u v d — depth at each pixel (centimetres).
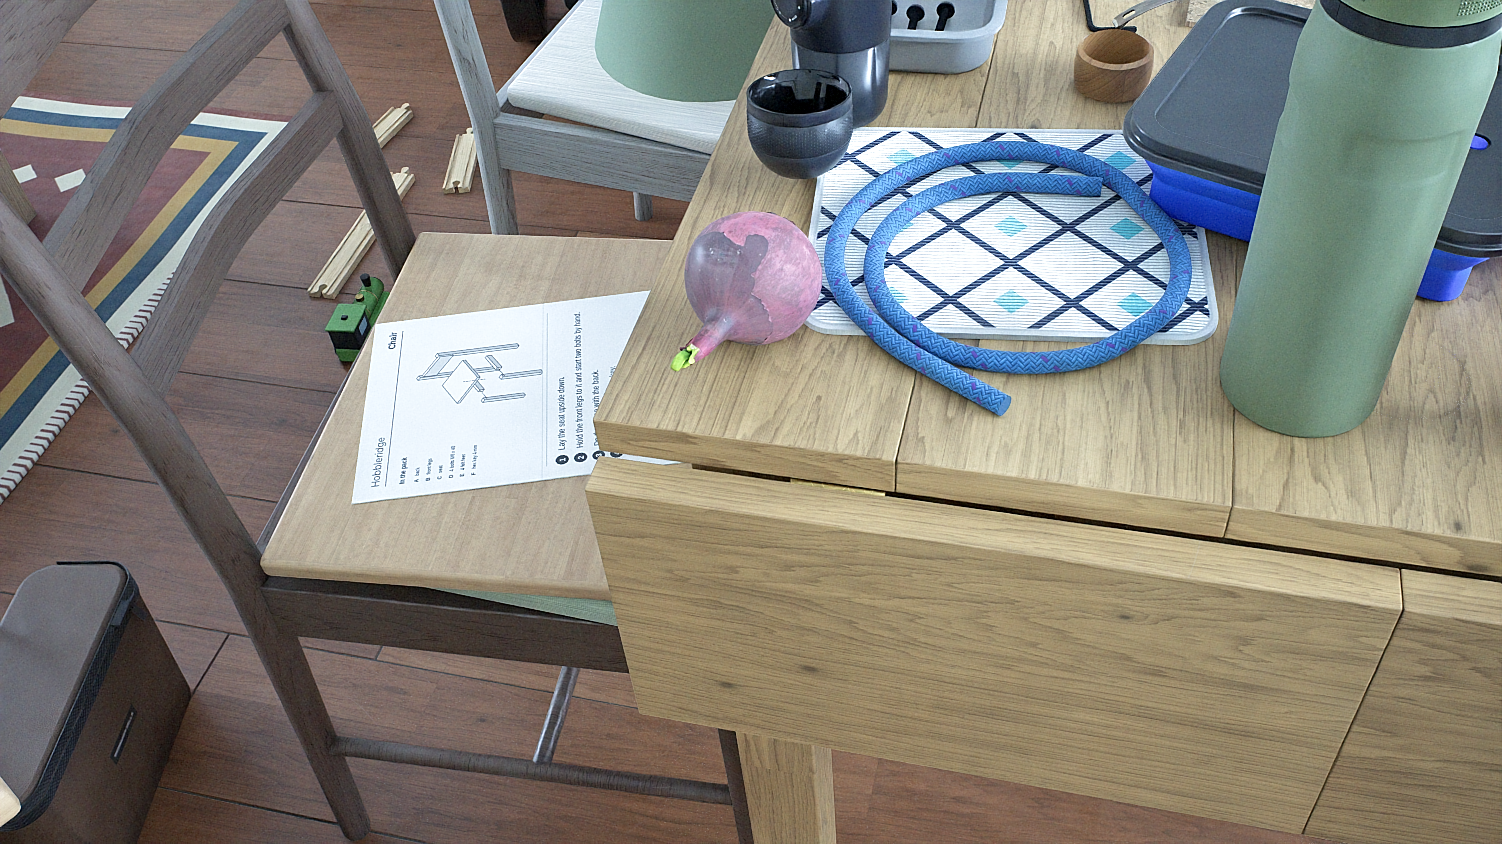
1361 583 64.0
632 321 118.8
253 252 206.2
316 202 213.9
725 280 69.2
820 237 79.8
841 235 78.1
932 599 71.0
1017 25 95.0
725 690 82.5
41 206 217.7
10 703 127.7
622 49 147.0
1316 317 61.6
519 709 147.1
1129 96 87.2
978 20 95.3
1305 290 60.9
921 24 95.4
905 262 77.7
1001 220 79.7
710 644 79.3
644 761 141.7
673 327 75.9
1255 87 77.5
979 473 67.1
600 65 151.6
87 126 232.2
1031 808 135.1
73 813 127.2
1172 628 67.9
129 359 92.0
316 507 106.5
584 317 119.6
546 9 238.6
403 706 148.4
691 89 144.7
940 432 69.0
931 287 76.0
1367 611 63.5
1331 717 69.9
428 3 255.1
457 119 227.4
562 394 113.1
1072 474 66.4
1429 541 63.0
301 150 113.7
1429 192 56.4
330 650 154.3
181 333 98.9
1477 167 71.5
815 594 73.2
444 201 211.8
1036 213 79.9
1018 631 71.2
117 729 135.2
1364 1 51.9
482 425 111.3
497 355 117.0
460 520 104.5
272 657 113.1
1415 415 67.5
